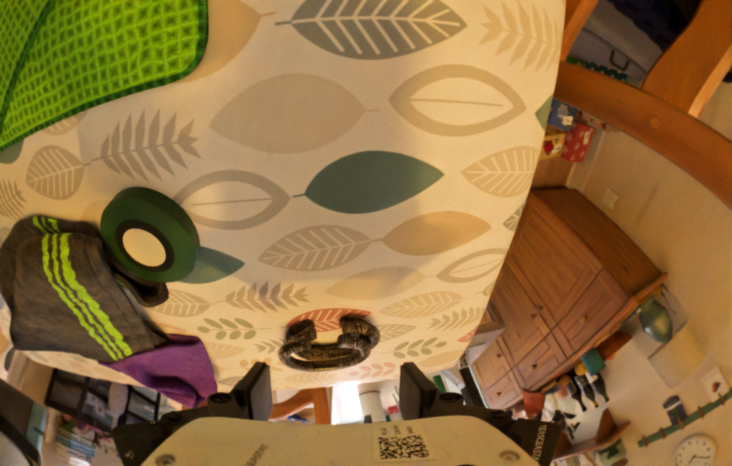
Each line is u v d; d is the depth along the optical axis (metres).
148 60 0.079
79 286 0.102
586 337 0.800
